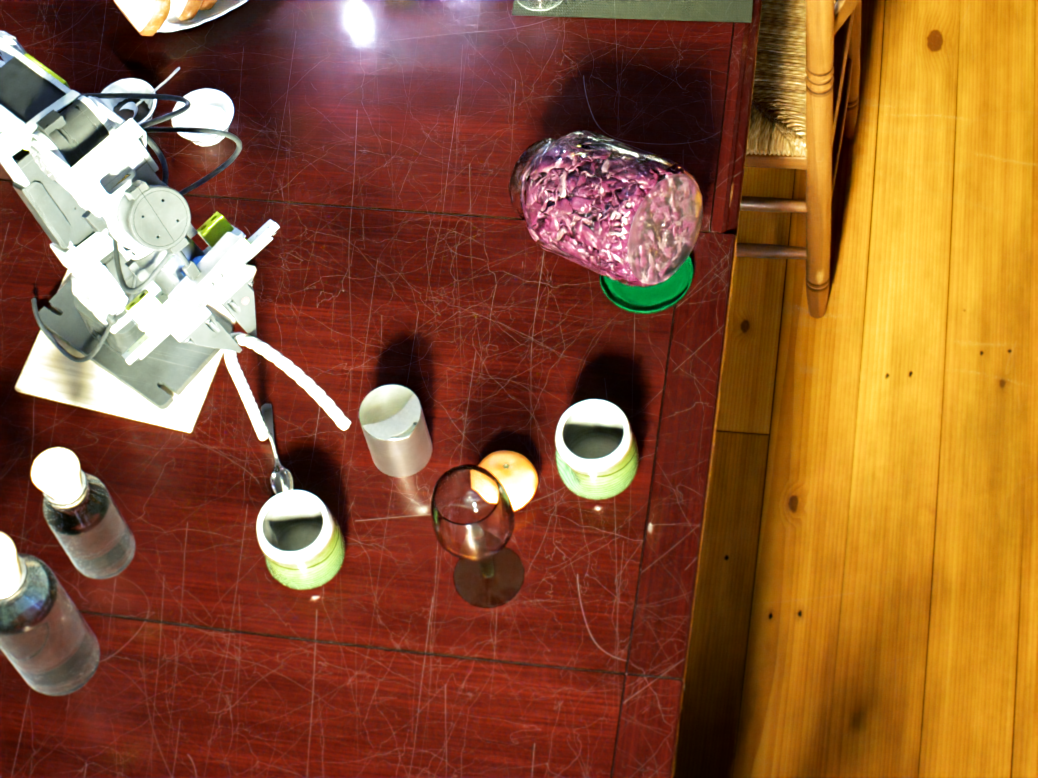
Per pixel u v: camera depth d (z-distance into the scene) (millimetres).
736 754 2953
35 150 2164
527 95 2750
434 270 2610
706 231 2595
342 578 2380
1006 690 2954
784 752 2945
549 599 2334
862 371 3294
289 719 2285
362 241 2648
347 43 2837
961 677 2976
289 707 2294
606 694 2259
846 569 3101
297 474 2466
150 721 2302
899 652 3012
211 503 2457
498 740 2242
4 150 2366
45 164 2166
